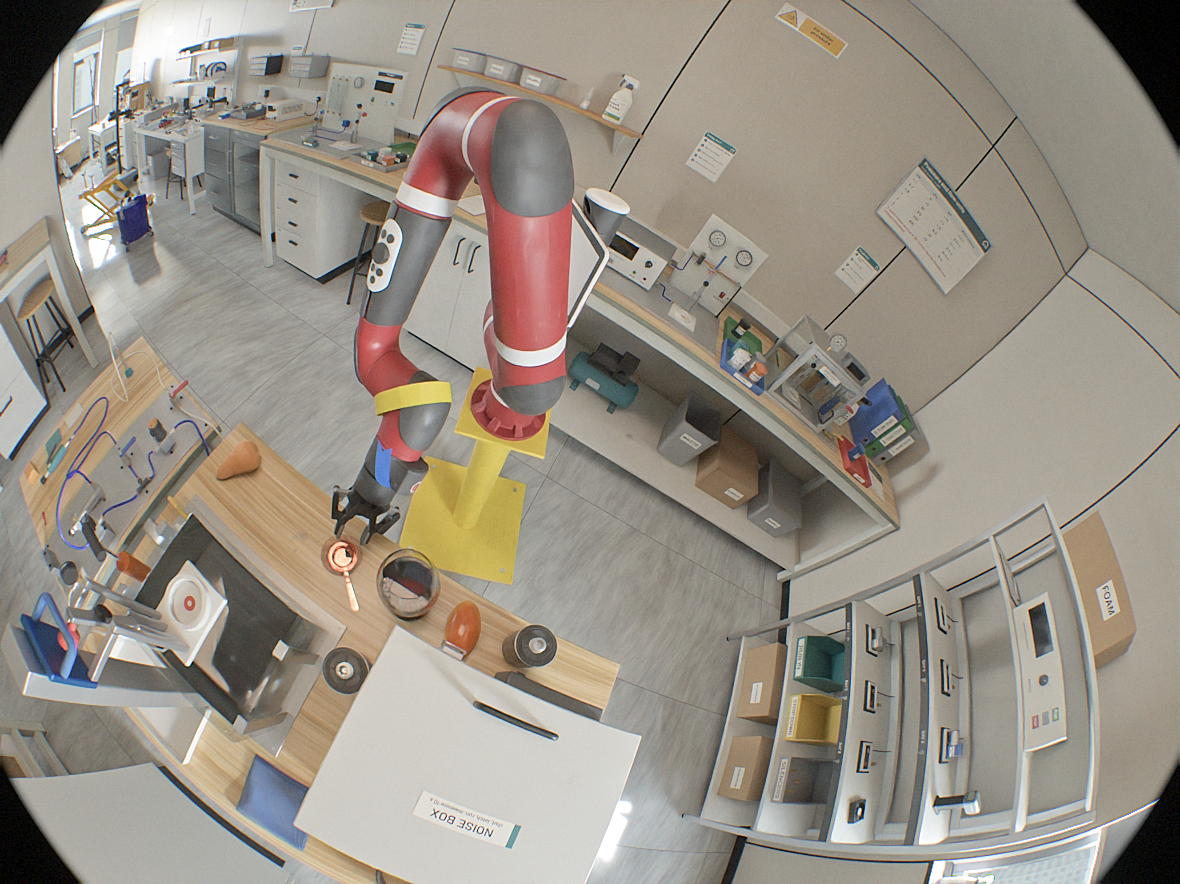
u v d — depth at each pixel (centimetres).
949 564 116.2
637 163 147.5
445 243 144.8
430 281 161.8
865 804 69.0
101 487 34.3
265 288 166.8
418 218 39.8
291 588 54.8
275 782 33.6
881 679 105.7
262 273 170.4
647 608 173.7
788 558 212.8
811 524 227.6
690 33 91.5
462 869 27.3
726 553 214.3
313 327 171.1
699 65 102.7
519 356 51.3
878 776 79.7
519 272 39.2
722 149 129.4
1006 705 56.2
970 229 97.1
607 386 199.4
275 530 58.7
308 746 41.4
